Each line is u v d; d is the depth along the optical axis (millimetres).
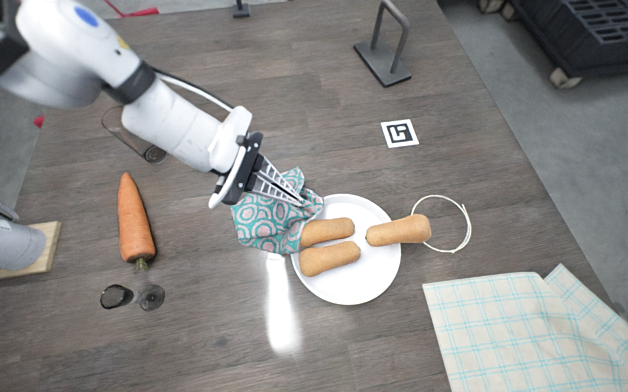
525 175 632
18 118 1716
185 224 581
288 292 523
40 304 514
